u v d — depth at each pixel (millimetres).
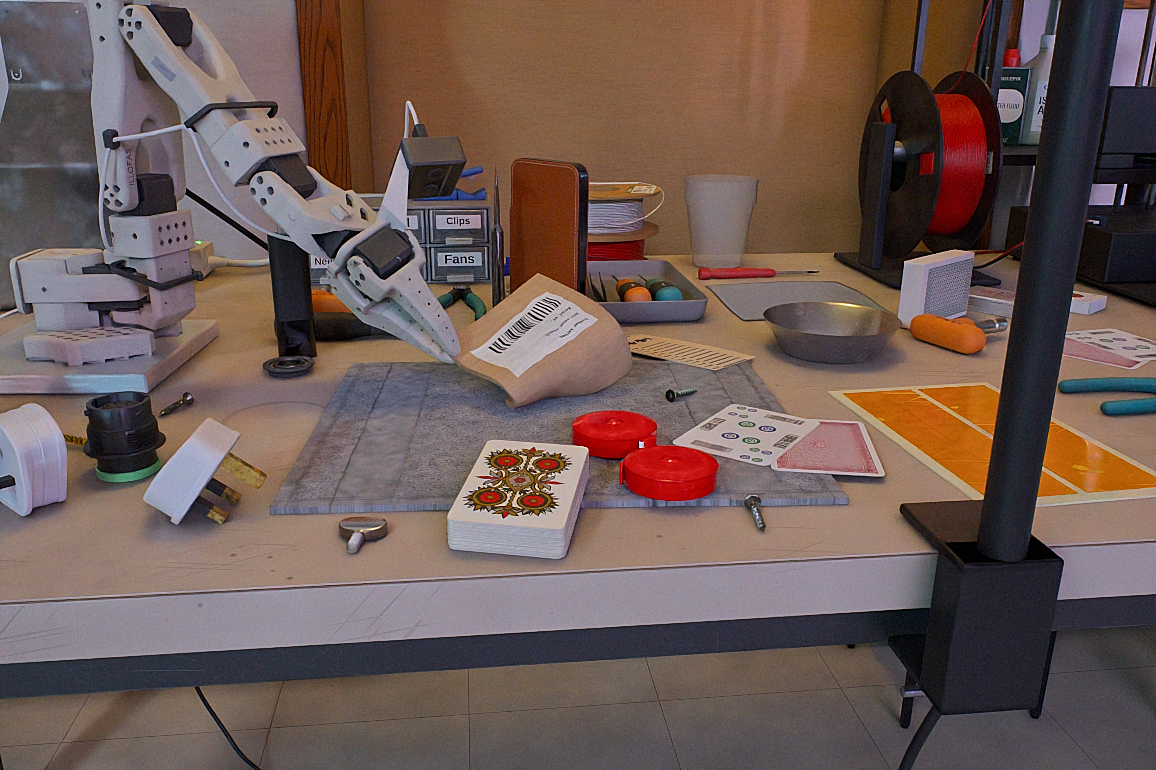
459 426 603
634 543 465
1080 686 1582
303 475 530
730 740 1450
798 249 1832
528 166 757
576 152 1725
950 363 753
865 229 1069
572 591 444
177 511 467
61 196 872
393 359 754
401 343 797
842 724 1487
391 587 432
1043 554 442
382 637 439
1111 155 1059
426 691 1558
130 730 1463
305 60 1288
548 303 670
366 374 704
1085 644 1698
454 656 491
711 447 570
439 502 498
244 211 1353
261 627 431
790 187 1791
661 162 1748
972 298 916
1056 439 594
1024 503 426
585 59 1676
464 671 1611
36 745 1429
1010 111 1332
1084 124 374
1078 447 582
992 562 434
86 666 468
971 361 758
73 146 870
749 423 609
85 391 667
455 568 441
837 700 1543
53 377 663
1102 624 534
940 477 543
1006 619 443
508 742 1442
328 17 1275
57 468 489
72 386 666
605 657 502
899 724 1488
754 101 1733
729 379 698
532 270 782
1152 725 1489
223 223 1355
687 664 1634
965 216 1008
